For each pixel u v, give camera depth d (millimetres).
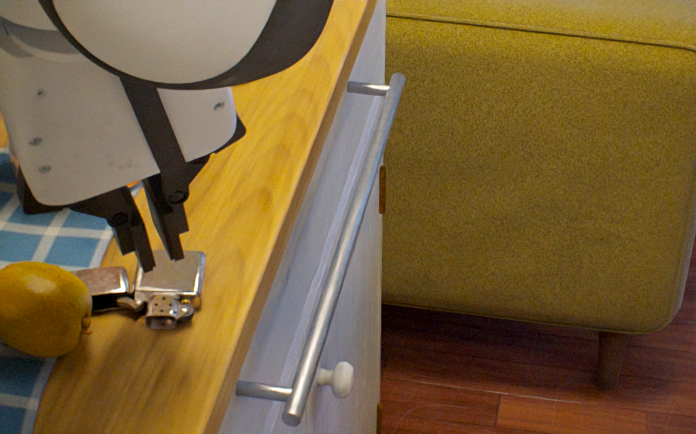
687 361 1941
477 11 1544
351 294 1240
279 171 839
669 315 1745
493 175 1636
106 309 728
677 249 1679
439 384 1886
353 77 1115
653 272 1690
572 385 1894
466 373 1906
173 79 401
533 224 1668
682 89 1535
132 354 704
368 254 1321
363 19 1008
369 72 1197
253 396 814
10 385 678
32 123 569
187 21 379
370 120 1235
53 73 553
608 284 1707
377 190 1333
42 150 581
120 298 726
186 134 615
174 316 713
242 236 787
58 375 689
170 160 623
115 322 723
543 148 1600
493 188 1647
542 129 1585
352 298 1249
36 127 571
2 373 685
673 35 1522
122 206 641
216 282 753
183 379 691
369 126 1233
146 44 386
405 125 1612
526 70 1546
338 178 1099
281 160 848
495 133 1598
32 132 572
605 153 1594
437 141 1619
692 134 1576
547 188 1633
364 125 1203
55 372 691
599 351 1857
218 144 633
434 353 1936
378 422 1538
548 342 1963
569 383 1897
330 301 877
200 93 602
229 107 620
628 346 1962
